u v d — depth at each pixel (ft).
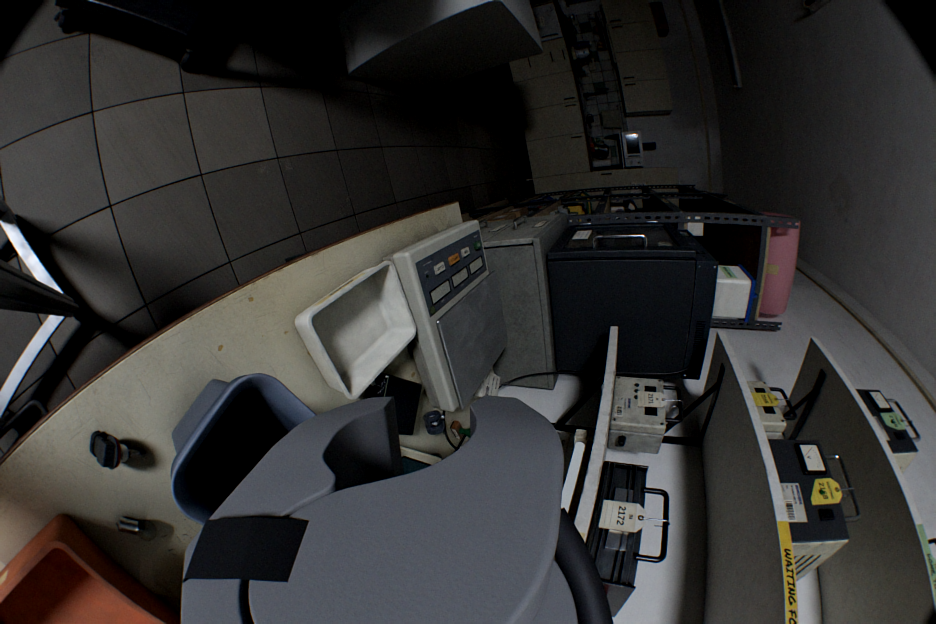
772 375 2.300
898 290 1.553
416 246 1.609
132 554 0.517
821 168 3.004
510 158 10.383
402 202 5.491
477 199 8.181
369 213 4.791
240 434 0.976
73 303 1.205
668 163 10.186
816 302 3.031
